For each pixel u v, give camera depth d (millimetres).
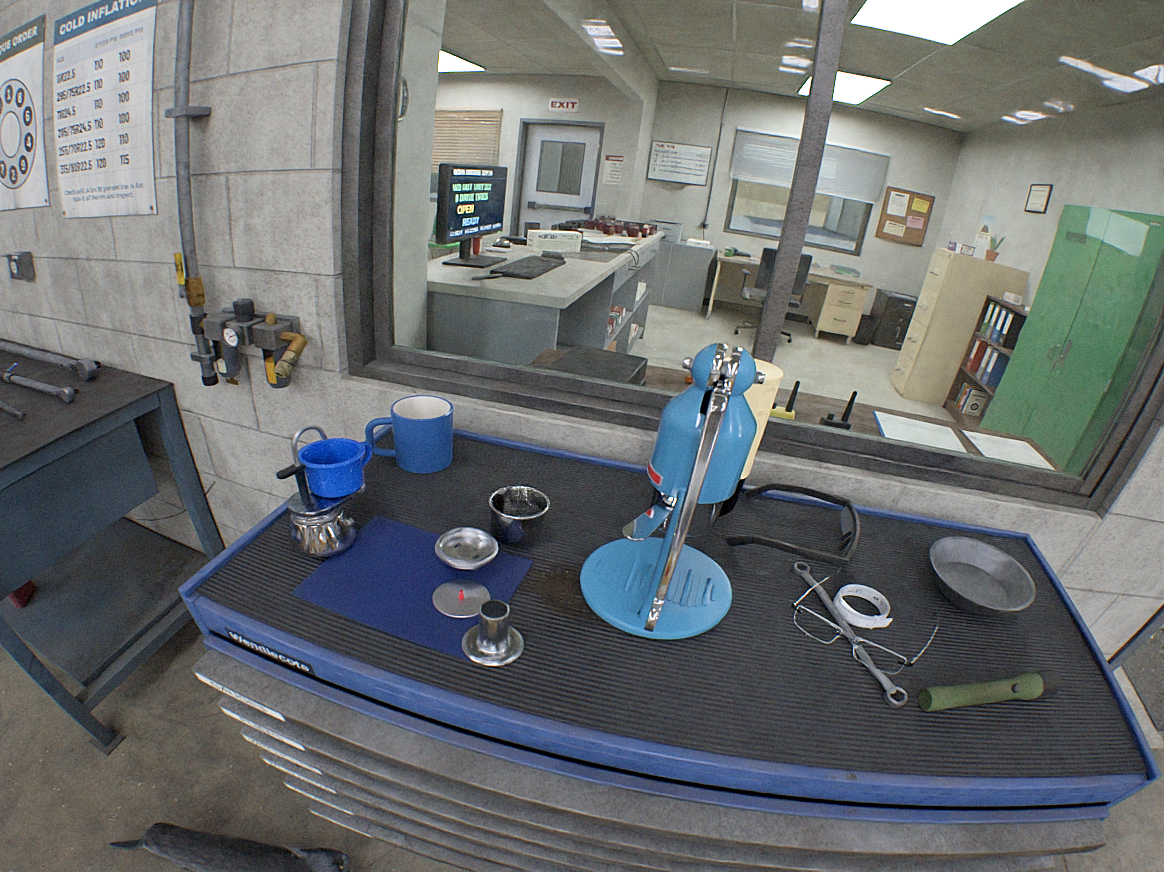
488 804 423
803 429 822
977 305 3367
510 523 575
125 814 796
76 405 948
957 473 778
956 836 316
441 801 431
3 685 984
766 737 386
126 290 1018
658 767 384
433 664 439
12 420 852
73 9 694
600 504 697
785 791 369
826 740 381
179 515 1388
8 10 715
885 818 343
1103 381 1813
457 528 573
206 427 1149
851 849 321
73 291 1077
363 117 748
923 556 628
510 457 786
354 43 680
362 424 1005
